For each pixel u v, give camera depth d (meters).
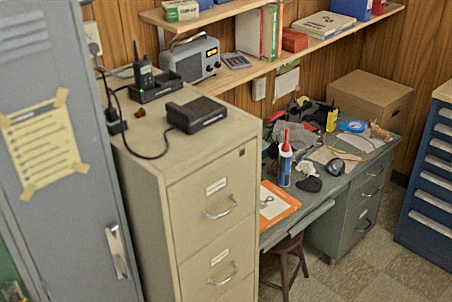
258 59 1.931
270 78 2.308
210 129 1.265
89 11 1.471
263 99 2.343
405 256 2.560
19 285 1.163
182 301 1.416
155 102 1.404
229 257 1.504
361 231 2.388
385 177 2.397
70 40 0.977
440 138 2.149
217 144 1.203
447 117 2.042
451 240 2.352
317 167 2.055
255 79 2.211
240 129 1.260
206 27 1.856
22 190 1.051
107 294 1.421
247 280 1.669
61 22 0.946
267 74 2.276
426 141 2.212
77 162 1.125
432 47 2.503
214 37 1.911
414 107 2.744
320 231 2.411
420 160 2.283
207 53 1.717
